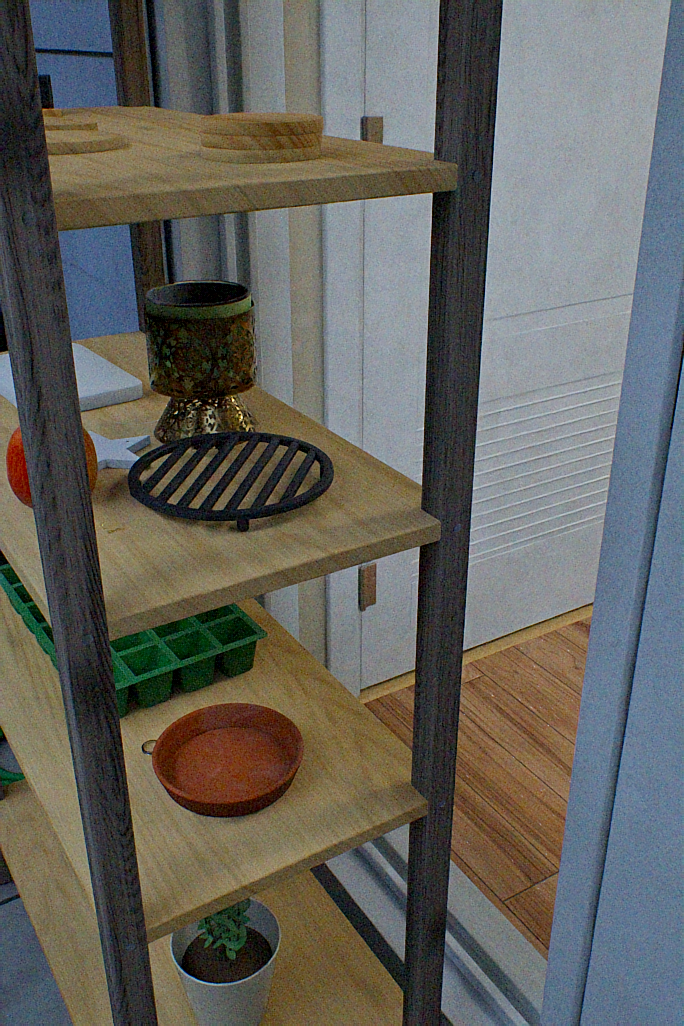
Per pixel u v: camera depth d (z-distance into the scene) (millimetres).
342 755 1010
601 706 818
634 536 740
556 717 1892
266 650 1180
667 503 716
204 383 929
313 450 908
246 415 1039
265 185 624
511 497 1975
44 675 1137
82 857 888
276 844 901
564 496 2058
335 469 914
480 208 716
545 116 1661
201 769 980
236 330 927
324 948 1230
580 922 916
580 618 2204
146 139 852
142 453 950
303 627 1805
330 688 1112
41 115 538
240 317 922
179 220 1330
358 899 1374
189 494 825
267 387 1501
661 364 679
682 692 748
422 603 873
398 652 1967
